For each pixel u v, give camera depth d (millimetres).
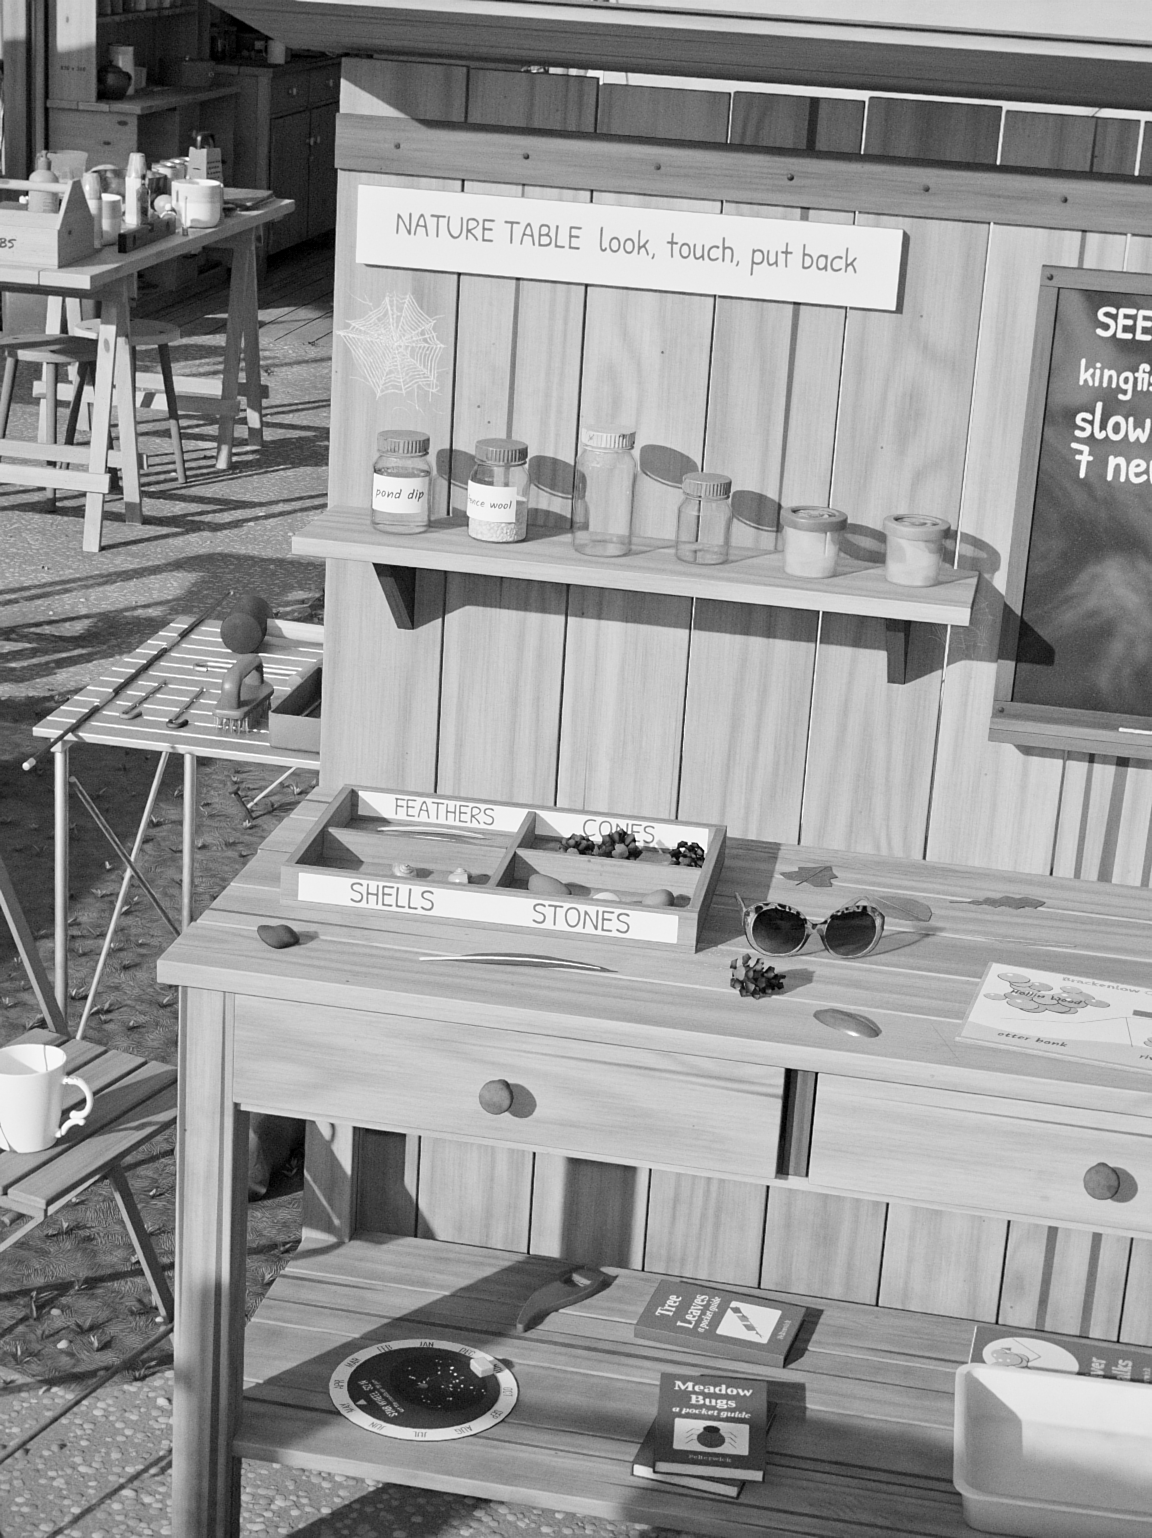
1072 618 3011
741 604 3099
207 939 2785
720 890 3004
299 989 2706
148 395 8381
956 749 3101
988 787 3107
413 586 3158
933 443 3002
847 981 2779
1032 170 2887
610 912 2825
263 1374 3059
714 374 3026
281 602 6958
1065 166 2887
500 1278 3294
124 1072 3223
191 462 8431
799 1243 3326
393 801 3116
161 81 11401
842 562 3033
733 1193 3323
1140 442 2939
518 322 3052
